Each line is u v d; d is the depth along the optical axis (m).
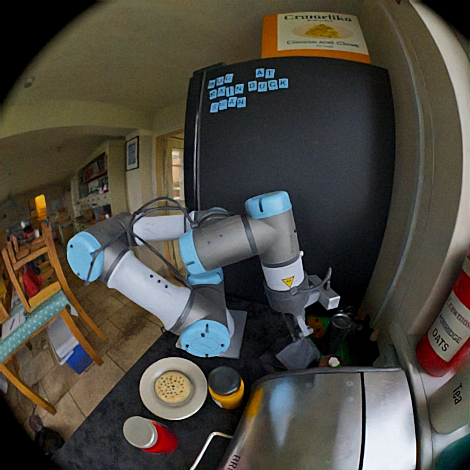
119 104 0.946
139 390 0.245
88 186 2.418
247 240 0.210
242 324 0.491
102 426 0.111
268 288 0.268
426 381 0.137
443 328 0.149
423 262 0.253
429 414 0.077
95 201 1.999
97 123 0.832
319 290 0.298
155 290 0.231
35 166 0.868
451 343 0.122
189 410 0.226
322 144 0.391
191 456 0.135
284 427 0.138
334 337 0.347
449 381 0.087
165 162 1.850
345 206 0.436
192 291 0.269
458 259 0.168
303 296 0.259
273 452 0.105
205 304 0.279
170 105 1.368
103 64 0.297
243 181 0.498
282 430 0.134
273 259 0.232
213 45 0.529
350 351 0.391
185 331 0.239
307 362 0.350
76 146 1.283
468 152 0.097
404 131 0.288
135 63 0.470
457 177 0.136
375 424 0.098
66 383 0.460
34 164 0.789
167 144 1.746
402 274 0.336
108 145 1.479
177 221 0.289
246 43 0.539
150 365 0.320
